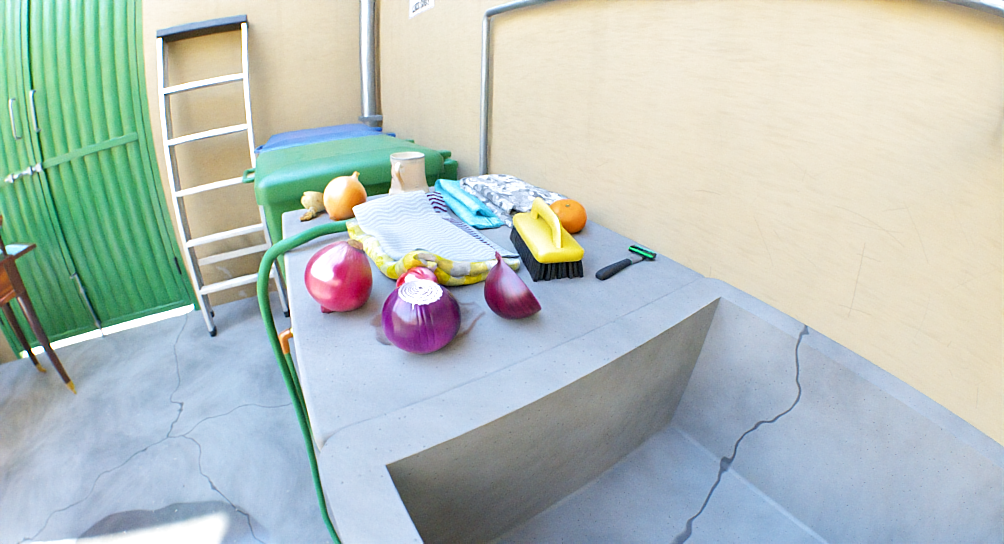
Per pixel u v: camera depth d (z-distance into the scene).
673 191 0.521
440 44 1.047
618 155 0.595
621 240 0.599
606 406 0.371
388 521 0.186
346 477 0.210
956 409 0.205
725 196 0.450
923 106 0.208
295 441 1.072
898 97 0.230
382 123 1.766
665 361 0.414
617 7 0.505
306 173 0.742
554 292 0.447
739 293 0.445
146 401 1.052
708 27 0.396
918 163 0.230
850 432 0.296
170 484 0.785
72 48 0.788
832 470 0.314
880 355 0.295
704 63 0.420
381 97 1.705
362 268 0.370
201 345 1.427
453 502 0.292
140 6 0.932
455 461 0.266
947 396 0.217
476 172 1.027
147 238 1.392
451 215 0.675
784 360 0.371
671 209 0.532
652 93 0.505
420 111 1.292
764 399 0.400
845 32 0.255
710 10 0.384
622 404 0.394
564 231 0.511
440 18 1.011
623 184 0.602
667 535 0.375
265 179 0.692
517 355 0.343
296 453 1.029
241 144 1.527
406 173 0.695
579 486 0.445
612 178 0.619
